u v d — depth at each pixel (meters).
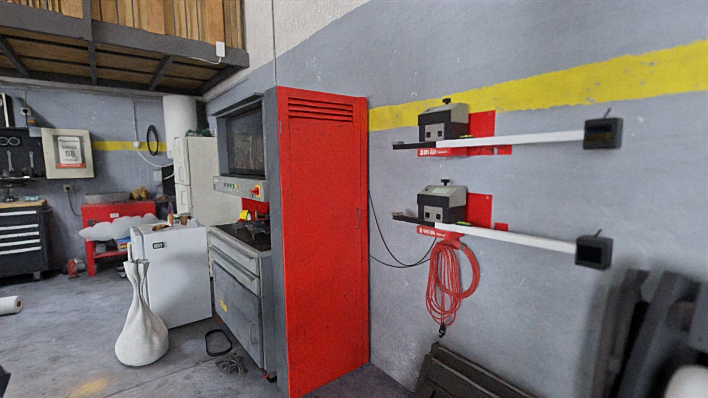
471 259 1.441
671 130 0.928
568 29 1.107
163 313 2.510
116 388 1.913
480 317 1.466
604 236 1.074
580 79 1.091
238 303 2.127
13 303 2.858
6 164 3.747
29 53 3.221
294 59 2.614
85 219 3.757
